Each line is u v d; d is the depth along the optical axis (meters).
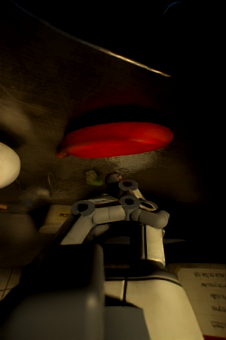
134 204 0.145
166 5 0.212
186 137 0.257
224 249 0.821
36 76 0.172
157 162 0.316
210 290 0.729
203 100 0.200
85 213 0.137
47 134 0.245
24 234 0.557
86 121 0.225
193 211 0.598
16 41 0.148
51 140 0.257
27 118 0.219
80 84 0.180
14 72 0.168
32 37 0.145
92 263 0.051
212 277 0.760
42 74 0.170
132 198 0.150
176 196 0.469
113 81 0.178
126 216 0.146
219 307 0.713
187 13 0.217
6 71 0.168
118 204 0.144
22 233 0.556
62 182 0.381
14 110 0.208
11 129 0.235
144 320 0.082
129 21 0.235
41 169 0.330
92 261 0.052
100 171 0.341
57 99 0.196
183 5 0.212
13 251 0.525
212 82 0.208
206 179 0.381
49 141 0.259
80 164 0.317
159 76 0.174
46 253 0.058
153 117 0.221
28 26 0.140
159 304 0.088
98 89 0.186
